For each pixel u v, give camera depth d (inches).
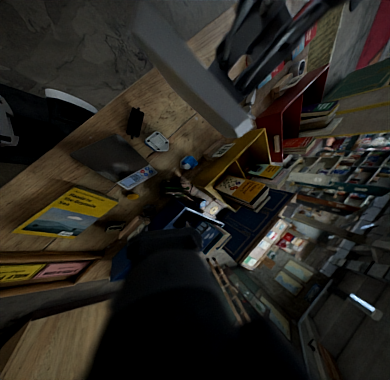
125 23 24.39
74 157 9.47
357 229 215.22
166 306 2.23
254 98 17.08
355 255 208.75
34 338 36.55
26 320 40.89
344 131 50.28
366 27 80.76
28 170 8.97
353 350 106.43
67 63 22.78
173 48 3.94
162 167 15.08
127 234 15.36
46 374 32.48
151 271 3.20
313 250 408.00
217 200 19.51
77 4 20.62
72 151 9.82
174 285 2.70
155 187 15.87
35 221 9.81
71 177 10.55
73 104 21.23
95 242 14.74
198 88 4.61
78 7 20.80
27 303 39.81
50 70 22.12
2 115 10.35
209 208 26.04
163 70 5.62
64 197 10.14
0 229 9.59
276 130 20.46
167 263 3.20
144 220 16.29
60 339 38.89
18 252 10.79
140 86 10.30
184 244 5.50
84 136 9.80
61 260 12.25
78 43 22.44
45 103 20.00
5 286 11.34
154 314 2.11
